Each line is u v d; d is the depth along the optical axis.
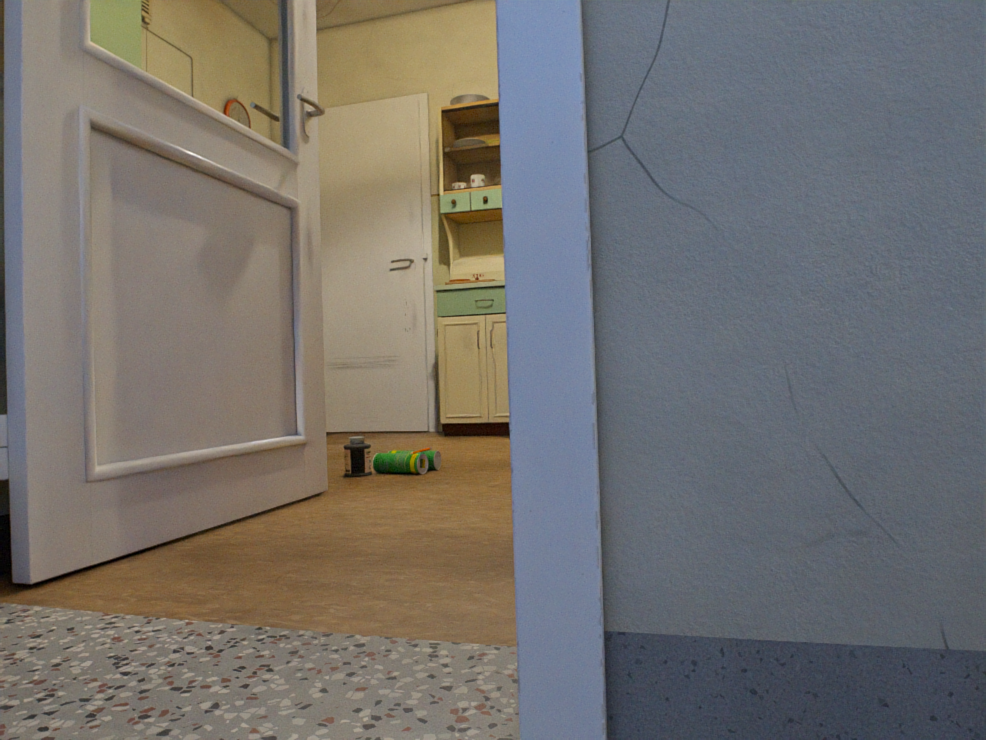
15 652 0.783
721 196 0.463
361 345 4.280
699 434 0.466
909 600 0.430
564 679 0.478
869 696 0.436
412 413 4.185
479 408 3.704
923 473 0.429
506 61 0.492
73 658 0.763
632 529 0.478
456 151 3.899
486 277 3.826
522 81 0.489
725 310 0.462
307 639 0.808
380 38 4.320
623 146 0.481
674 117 0.472
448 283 3.751
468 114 3.978
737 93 0.461
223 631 0.842
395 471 2.275
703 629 0.464
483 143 3.972
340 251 4.324
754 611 0.456
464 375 3.728
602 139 0.485
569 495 0.478
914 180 0.431
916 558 0.430
